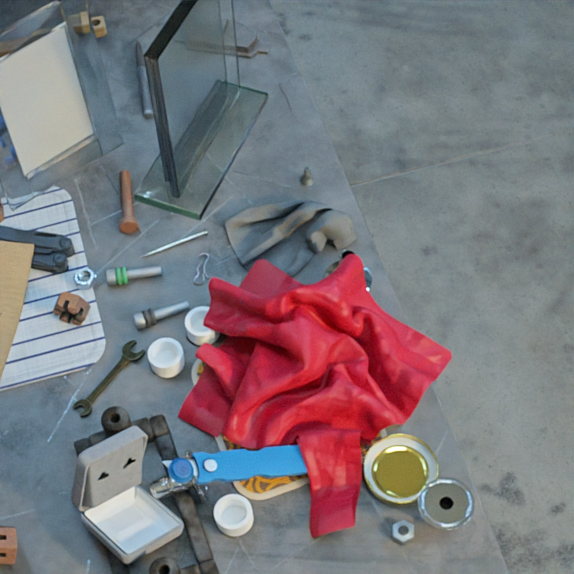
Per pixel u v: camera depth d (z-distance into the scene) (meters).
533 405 2.090
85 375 1.138
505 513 1.972
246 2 1.434
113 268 1.210
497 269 2.261
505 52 2.598
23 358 1.147
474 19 2.662
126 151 1.300
